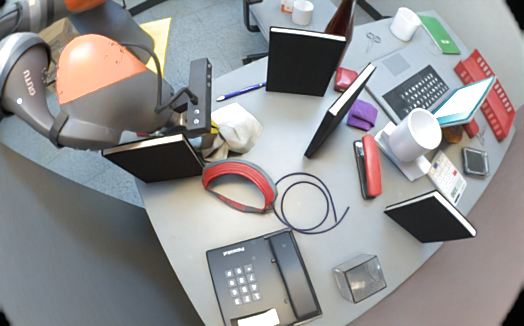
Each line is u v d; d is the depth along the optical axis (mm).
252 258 494
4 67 187
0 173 253
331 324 473
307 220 548
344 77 626
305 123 619
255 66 671
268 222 547
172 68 1545
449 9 1000
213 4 1748
